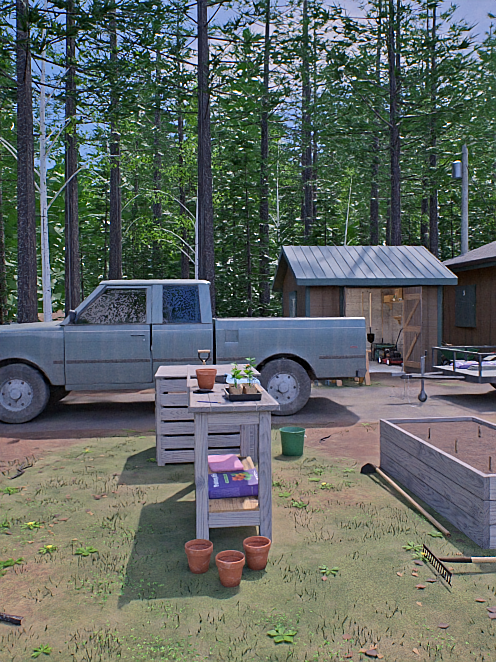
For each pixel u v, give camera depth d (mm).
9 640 2402
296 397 7545
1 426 7035
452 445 4168
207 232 17224
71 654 2299
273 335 7464
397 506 4007
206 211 17198
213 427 5163
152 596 2764
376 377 11893
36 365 7417
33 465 5195
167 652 2306
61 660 2260
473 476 3379
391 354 14585
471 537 3412
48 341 7161
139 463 5229
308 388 7548
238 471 3824
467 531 3461
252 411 3359
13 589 2849
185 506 4050
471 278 14740
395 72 17059
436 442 4279
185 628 2481
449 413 7628
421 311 12197
